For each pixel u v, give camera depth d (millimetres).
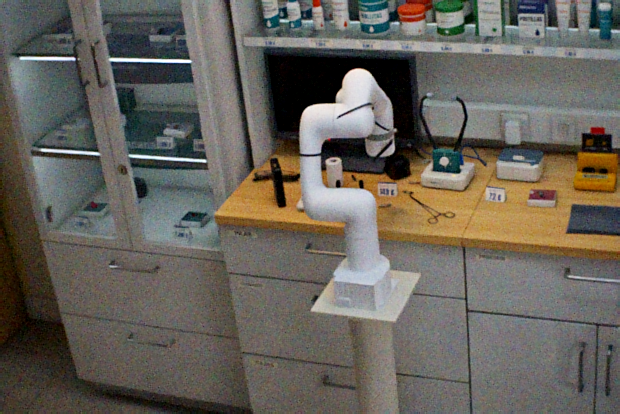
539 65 3043
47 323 4309
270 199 3083
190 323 3458
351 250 2639
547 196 2878
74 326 3666
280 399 3313
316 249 2990
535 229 2779
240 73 3128
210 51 2979
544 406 2968
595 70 2988
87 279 3533
